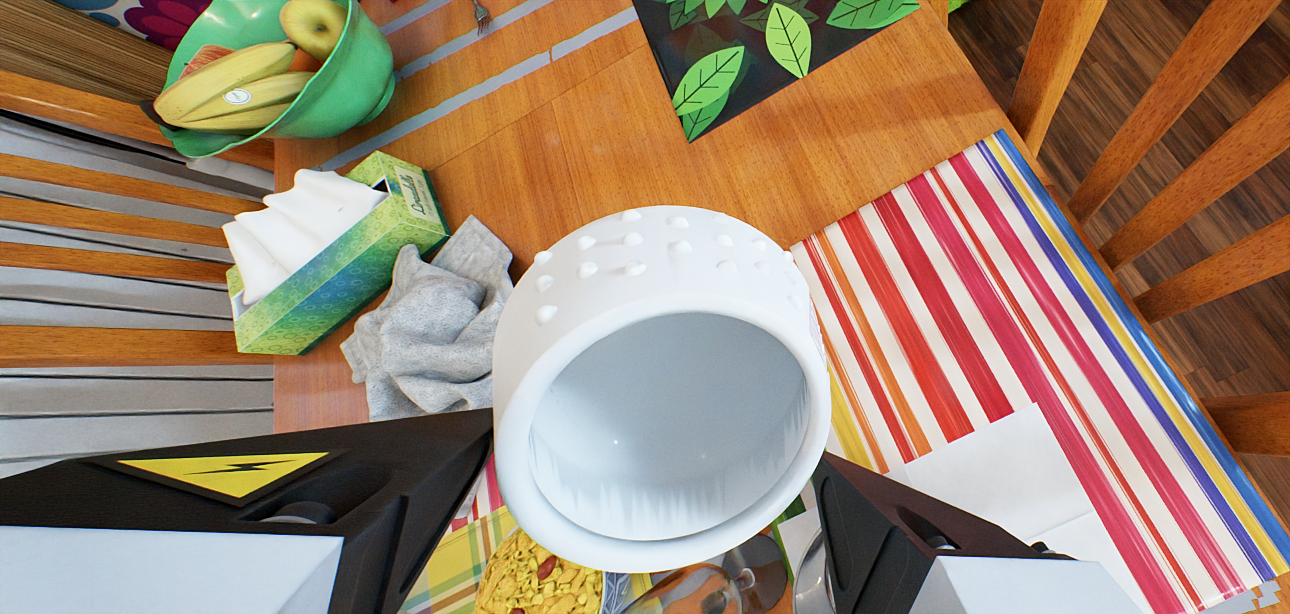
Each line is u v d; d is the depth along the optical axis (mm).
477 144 576
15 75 558
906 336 399
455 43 635
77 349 506
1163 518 327
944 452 369
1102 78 1209
